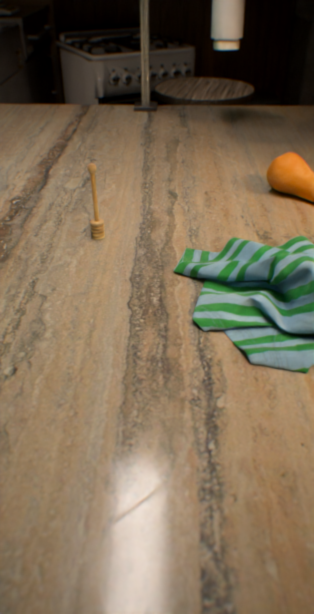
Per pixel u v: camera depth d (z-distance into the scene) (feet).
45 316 1.894
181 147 3.515
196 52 9.842
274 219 2.569
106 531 1.191
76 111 4.314
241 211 2.649
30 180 3.019
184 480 1.305
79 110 4.341
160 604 1.058
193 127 3.911
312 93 8.899
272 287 1.951
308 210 2.656
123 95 8.243
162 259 2.240
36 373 1.638
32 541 1.172
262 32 9.608
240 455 1.369
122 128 3.896
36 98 8.803
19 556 1.143
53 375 1.630
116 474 1.321
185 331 1.816
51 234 2.442
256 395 1.554
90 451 1.382
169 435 1.427
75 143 3.596
